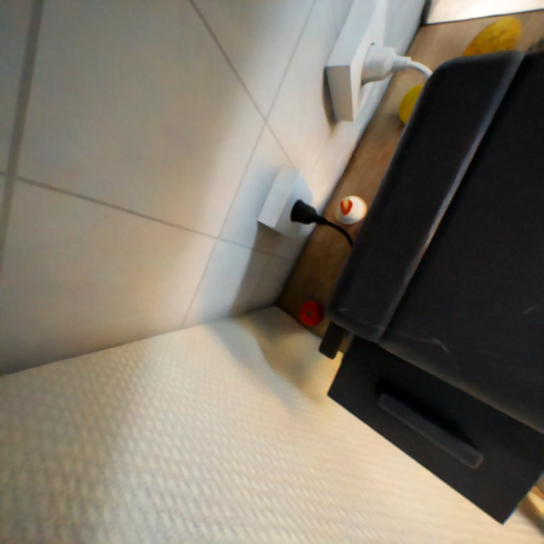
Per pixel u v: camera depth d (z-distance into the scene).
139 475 0.117
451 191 0.098
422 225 0.102
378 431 0.145
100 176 0.120
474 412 0.120
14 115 0.087
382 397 0.132
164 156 0.142
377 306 0.111
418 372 0.135
